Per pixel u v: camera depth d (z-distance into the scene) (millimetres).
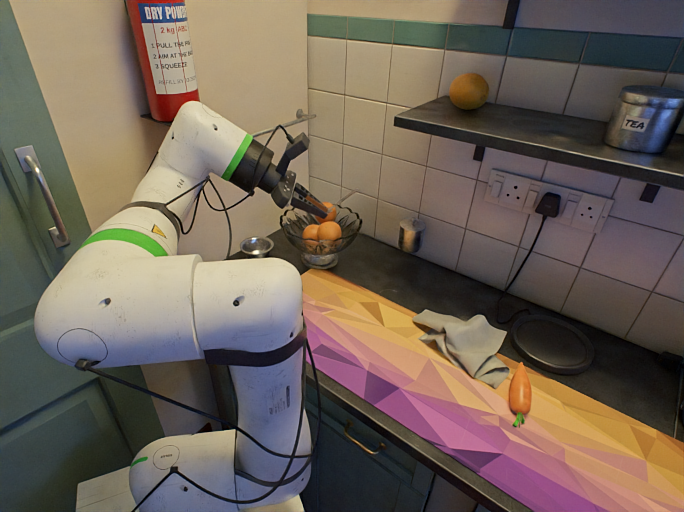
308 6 1199
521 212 1058
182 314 429
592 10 802
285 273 465
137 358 446
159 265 453
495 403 870
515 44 906
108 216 970
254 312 447
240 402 577
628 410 861
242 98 1144
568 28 837
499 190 1054
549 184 976
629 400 881
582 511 694
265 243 1342
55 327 417
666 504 703
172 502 665
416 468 864
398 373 935
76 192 756
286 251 1357
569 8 823
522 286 1145
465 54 980
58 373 880
